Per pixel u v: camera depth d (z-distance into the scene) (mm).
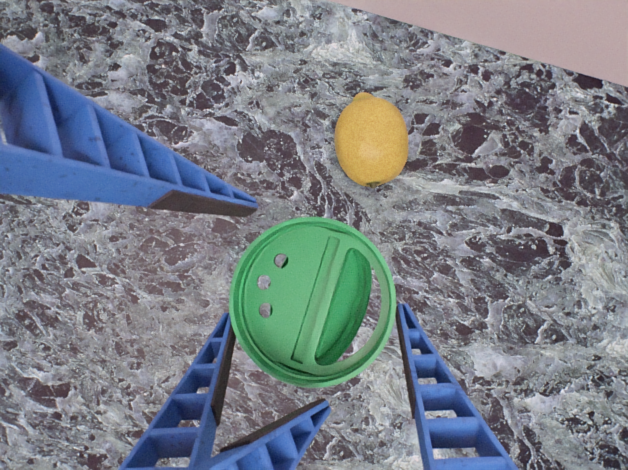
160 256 541
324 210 535
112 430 535
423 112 535
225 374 182
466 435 153
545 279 521
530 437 515
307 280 203
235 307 195
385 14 535
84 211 547
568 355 517
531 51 516
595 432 512
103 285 543
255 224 538
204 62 548
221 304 536
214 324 535
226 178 541
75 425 537
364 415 524
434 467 137
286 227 197
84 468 535
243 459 133
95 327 541
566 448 513
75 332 542
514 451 515
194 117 546
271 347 203
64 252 546
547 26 463
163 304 539
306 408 158
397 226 531
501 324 521
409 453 520
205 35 549
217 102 546
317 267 202
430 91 535
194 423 532
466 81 534
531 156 527
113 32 554
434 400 165
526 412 516
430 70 536
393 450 521
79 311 543
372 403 524
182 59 549
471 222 527
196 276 538
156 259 541
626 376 513
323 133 539
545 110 529
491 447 145
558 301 520
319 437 525
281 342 202
